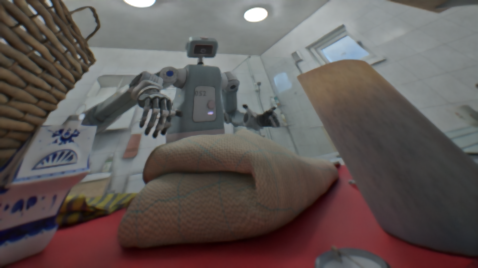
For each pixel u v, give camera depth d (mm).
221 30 2507
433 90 1184
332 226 96
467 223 69
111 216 162
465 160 86
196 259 84
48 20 189
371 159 95
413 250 71
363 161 97
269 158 122
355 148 102
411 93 1281
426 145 90
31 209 120
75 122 176
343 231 90
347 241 82
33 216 119
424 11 1336
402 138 94
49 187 128
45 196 126
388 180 87
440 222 71
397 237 79
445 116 1107
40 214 121
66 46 232
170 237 98
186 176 127
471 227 68
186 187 116
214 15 2194
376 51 1629
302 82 155
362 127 104
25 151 138
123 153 1589
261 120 519
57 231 144
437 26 1249
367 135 101
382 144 95
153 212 107
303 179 125
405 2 764
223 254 85
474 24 1099
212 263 80
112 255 98
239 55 3245
